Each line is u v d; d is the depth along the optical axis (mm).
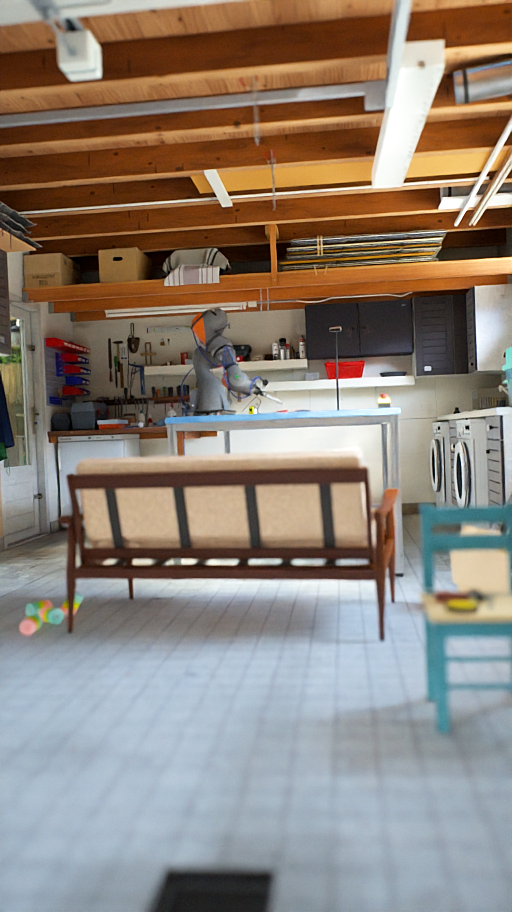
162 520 3225
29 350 6659
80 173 4642
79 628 3352
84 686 2564
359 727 2117
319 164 4535
